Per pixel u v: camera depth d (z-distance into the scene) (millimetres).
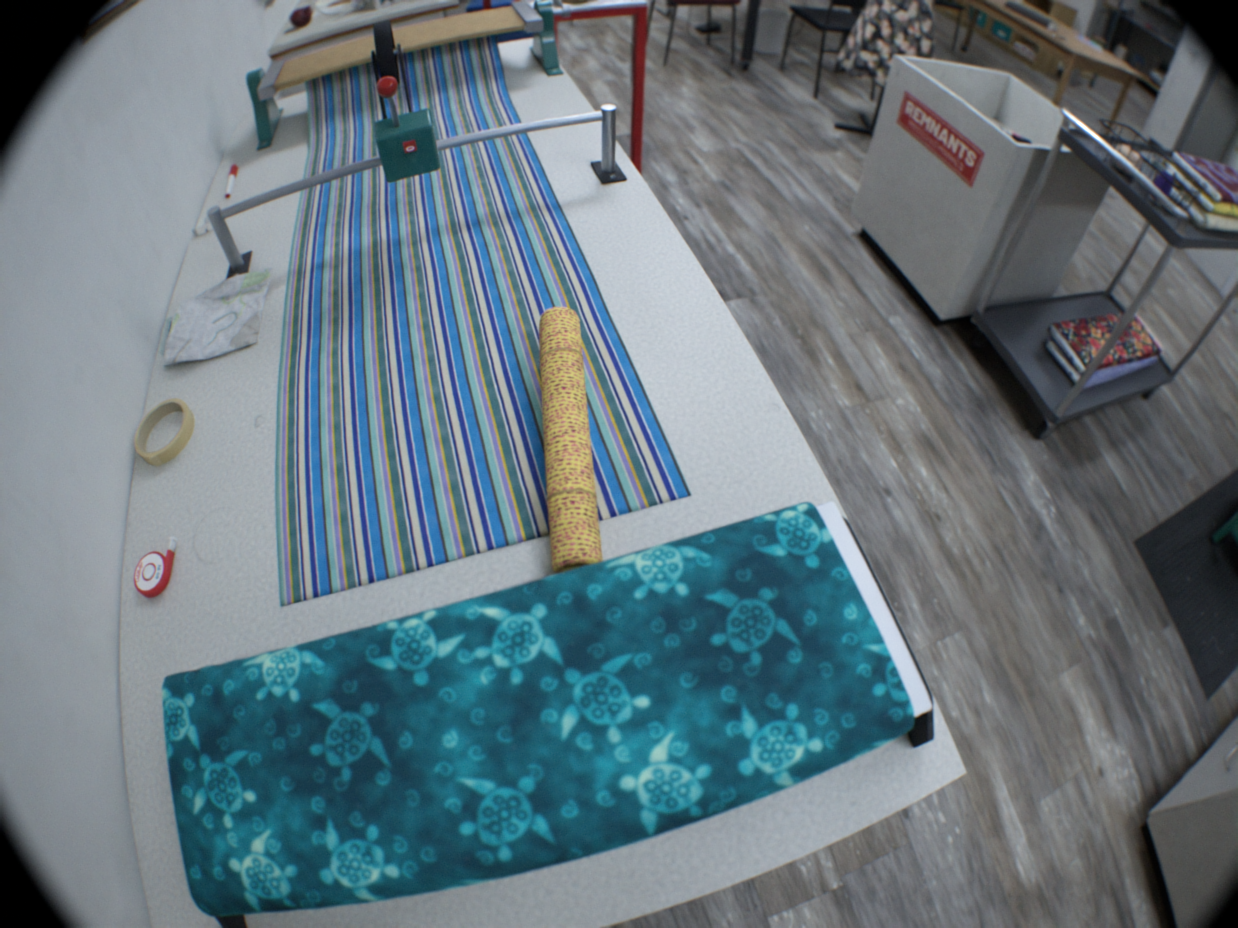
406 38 1015
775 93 2971
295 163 975
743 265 2108
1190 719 1264
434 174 918
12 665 318
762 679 428
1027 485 1673
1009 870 1112
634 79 1826
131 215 645
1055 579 1513
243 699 399
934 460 1706
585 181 903
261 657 423
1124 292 2274
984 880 1106
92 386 540
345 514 593
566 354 626
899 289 2094
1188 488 1697
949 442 1742
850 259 2166
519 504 605
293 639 524
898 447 1724
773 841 451
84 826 336
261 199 725
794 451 648
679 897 427
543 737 403
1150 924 961
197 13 809
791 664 434
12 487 369
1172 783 1171
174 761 365
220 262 818
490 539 585
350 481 613
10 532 357
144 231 690
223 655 508
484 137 790
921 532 1583
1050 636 1425
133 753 443
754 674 430
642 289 769
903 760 485
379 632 438
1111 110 3992
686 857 445
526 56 1220
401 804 372
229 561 560
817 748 403
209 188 961
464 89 1073
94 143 516
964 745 1286
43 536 409
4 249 355
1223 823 797
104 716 435
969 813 1197
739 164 2491
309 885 334
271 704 399
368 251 810
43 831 279
